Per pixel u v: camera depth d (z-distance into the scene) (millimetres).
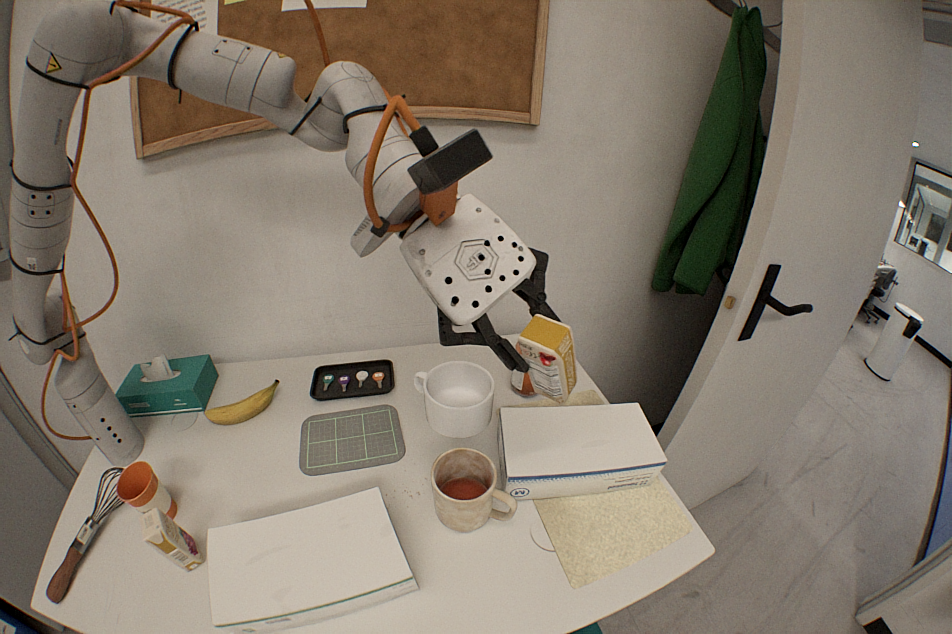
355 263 636
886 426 1286
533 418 489
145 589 197
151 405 439
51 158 119
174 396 454
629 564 344
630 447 441
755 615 643
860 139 342
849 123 317
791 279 463
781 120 314
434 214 263
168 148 378
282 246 569
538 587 326
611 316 920
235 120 414
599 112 609
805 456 1229
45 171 119
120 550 220
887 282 2476
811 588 648
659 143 681
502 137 591
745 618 646
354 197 570
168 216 451
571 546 373
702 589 784
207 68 185
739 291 448
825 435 1330
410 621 278
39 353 189
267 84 226
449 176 186
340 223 586
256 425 496
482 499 350
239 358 651
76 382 254
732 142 549
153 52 158
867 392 1625
